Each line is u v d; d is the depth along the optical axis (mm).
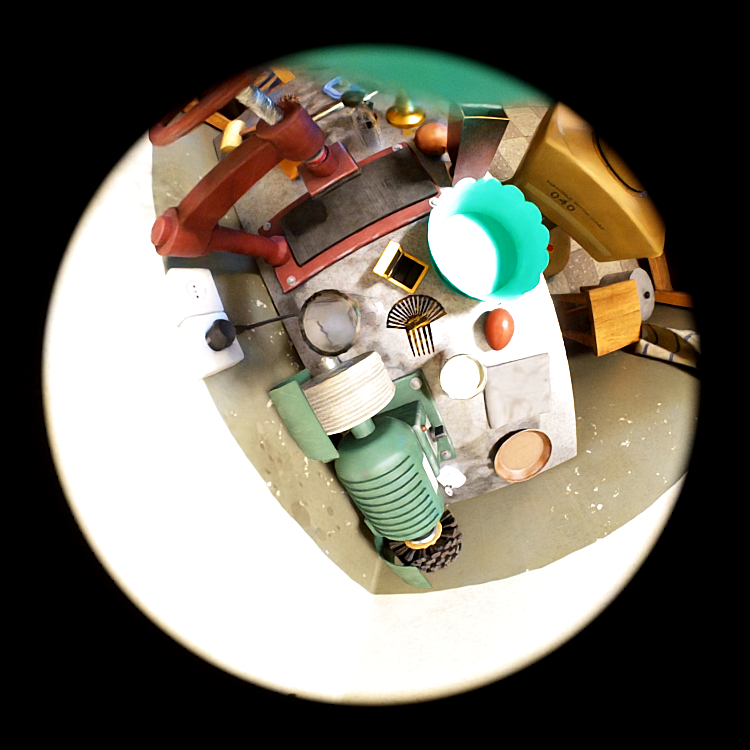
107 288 159
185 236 197
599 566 182
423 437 378
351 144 356
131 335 193
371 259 430
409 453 297
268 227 429
